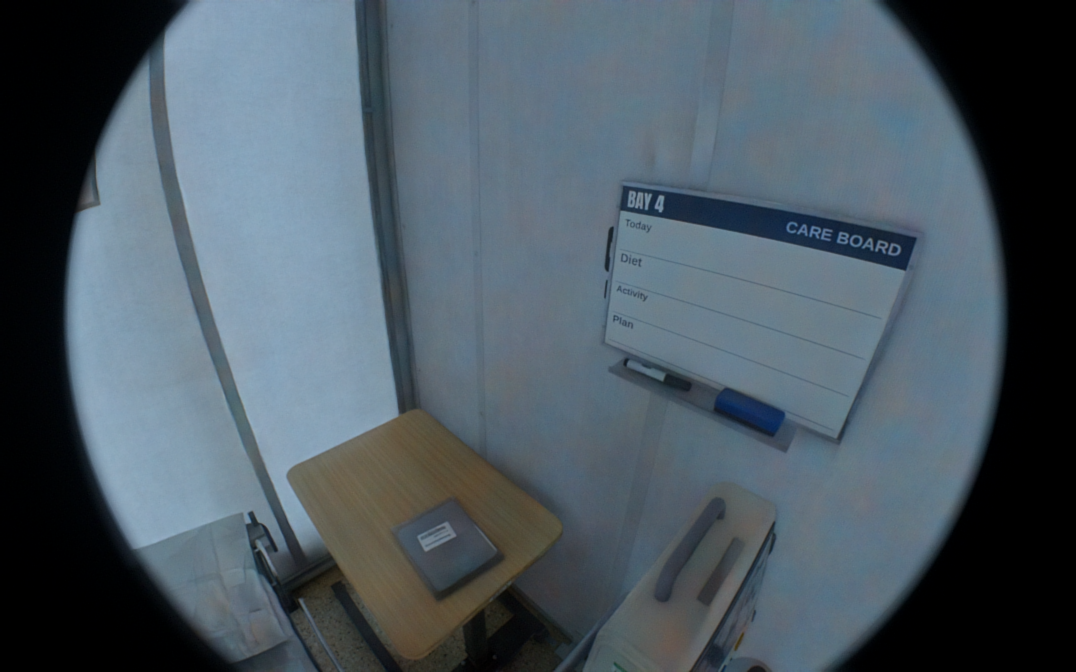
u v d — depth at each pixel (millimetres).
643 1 627
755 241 620
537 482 1260
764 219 602
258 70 958
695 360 753
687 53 610
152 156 848
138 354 950
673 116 659
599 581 1192
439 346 1432
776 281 616
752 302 651
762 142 579
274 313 1200
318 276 1268
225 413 1170
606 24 684
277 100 1019
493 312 1156
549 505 1253
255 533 1222
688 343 753
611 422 964
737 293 664
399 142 1234
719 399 679
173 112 850
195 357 1065
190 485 1139
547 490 1236
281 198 1114
